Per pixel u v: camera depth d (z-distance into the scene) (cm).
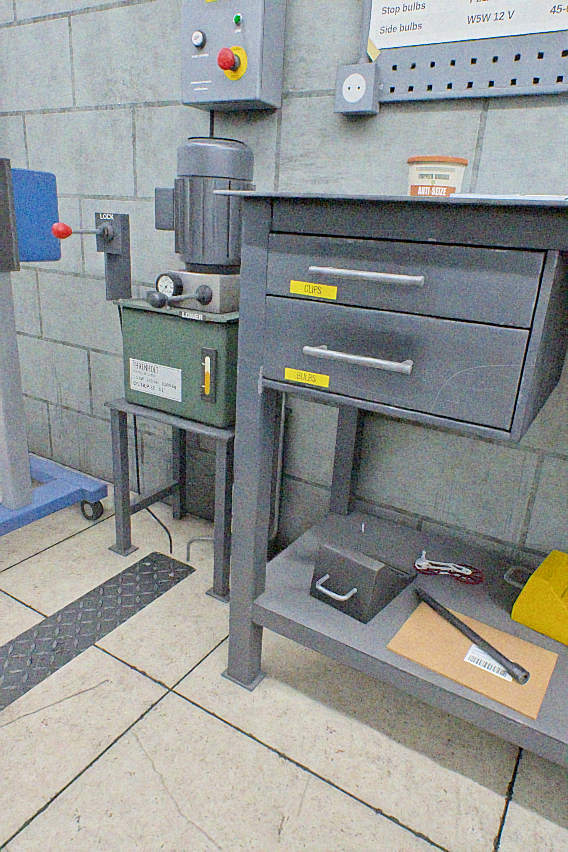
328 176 124.9
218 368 122.1
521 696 86.4
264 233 83.2
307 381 86.1
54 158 167.0
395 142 115.7
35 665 113.2
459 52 104.1
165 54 138.5
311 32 118.8
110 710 104.4
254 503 97.8
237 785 92.0
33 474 174.3
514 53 99.7
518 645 97.2
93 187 161.9
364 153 119.5
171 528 166.6
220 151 113.5
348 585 101.7
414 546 126.6
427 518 133.6
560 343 90.7
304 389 86.8
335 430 140.6
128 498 149.6
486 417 73.4
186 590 139.3
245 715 105.1
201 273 123.1
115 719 102.7
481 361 71.9
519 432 71.7
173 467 166.7
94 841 82.6
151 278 159.3
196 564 150.0
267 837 84.5
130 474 185.7
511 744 102.4
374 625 100.6
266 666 117.0
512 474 120.6
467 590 112.0
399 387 78.6
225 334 119.3
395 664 91.8
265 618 104.1
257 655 111.8
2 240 127.7
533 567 121.2
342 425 131.8
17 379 140.3
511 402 71.3
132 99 147.0
